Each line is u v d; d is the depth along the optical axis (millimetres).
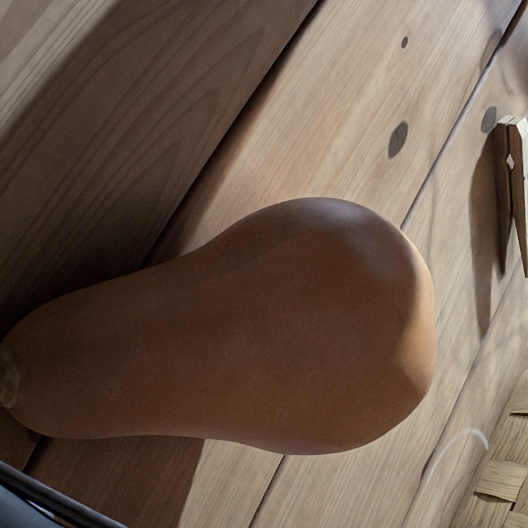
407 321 264
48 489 83
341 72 341
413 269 271
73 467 252
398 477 424
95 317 220
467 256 452
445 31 402
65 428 217
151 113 262
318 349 249
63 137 234
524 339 527
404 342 263
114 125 250
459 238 442
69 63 232
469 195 445
